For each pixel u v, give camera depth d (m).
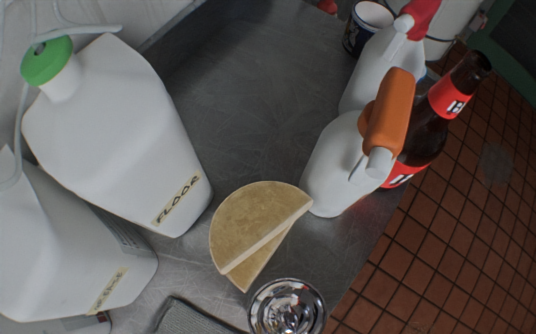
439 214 1.361
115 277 0.262
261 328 0.309
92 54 0.199
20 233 0.153
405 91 0.199
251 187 0.362
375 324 1.177
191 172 0.292
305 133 0.473
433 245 1.306
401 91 0.199
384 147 0.187
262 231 0.335
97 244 0.228
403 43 0.294
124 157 0.185
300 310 0.305
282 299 0.315
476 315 1.174
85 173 0.174
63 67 0.158
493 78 1.723
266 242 0.355
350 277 0.401
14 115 0.268
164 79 0.489
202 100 0.486
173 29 0.423
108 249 0.247
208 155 0.454
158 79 0.201
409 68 0.312
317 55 0.529
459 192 1.407
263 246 0.356
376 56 0.325
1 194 0.157
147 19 0.392
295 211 0.346
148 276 0.361
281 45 0.533
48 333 0.206
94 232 0.237
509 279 1.236
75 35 0.293
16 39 0.213
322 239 0.419
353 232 0.424
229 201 0.354
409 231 1.328
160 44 0.421
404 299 1.216
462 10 1.176
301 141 0.468
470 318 1.170
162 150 0.215
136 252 0.318
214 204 0.429
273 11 0.566
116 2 0.317
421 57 0.308
